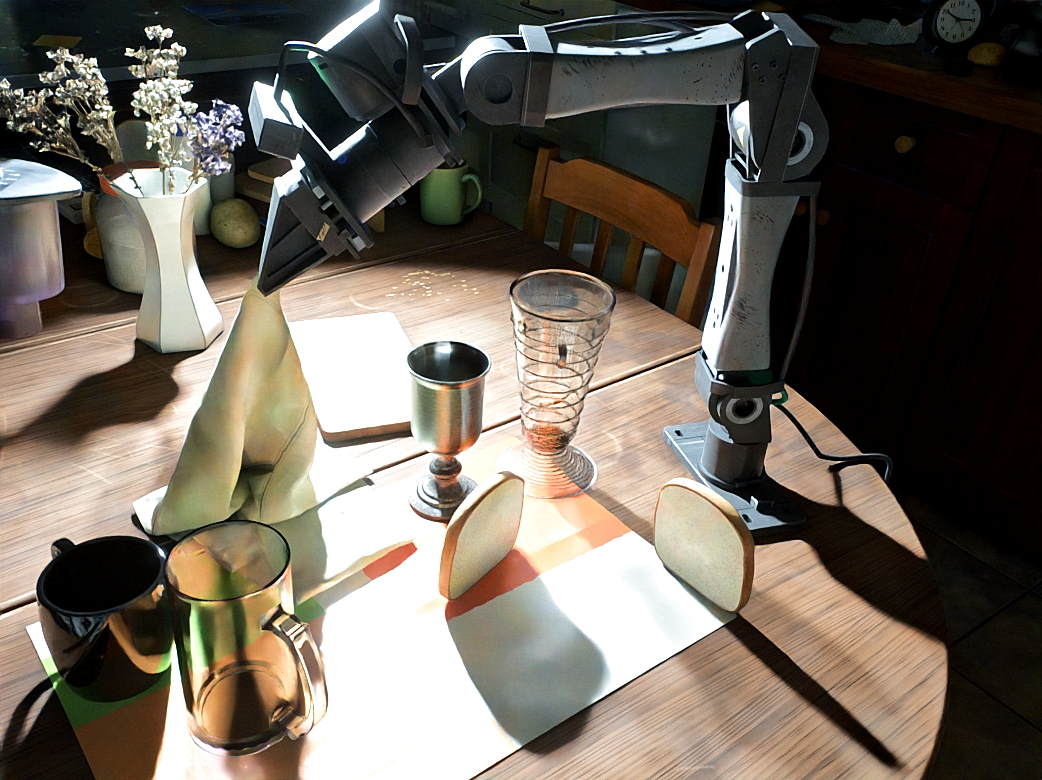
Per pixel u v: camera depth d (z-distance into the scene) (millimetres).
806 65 809
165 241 1194
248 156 4064
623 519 1012
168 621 785
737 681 840
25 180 994
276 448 968
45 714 780
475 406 941
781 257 2369
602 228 1591
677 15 862
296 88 4437
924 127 2013
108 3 2996
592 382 1240
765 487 1055
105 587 827
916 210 2067
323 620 872
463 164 1632
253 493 971
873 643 887
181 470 927
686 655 861
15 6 2877
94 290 1375
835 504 1054
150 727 772
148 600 754
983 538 2229
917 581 960
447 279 1469
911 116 2021
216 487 921
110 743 759
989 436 2082
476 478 1056
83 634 737
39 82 2364
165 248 1199
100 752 752
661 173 2706
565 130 2979
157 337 1235
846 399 2347
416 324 1345
